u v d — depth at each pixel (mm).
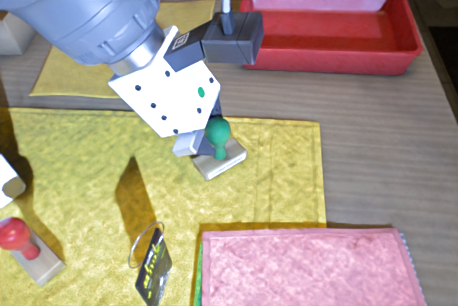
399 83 562
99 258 401
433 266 385
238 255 387
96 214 435
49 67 619
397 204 432
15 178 438
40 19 281
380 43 621
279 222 419
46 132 522
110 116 537
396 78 569
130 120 531
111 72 605
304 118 525
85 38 292
